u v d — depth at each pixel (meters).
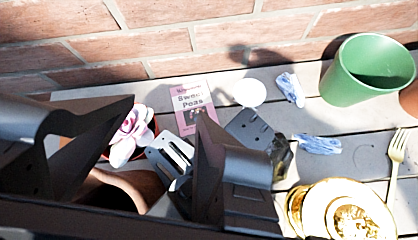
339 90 0.340
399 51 0.318
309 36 0.375
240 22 0.327
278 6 0.304
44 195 0.070
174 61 0.405
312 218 0.237
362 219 0.218
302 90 0.397
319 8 0.318
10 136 0.057
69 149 0.095
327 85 0.365
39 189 0.067
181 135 0.381
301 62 0.463
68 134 0.073
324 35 0.377
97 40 0.330
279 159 0.279
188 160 0.247
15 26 0.286
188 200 0.128
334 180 0.252
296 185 0.344
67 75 0.411
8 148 0.055
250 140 0.194
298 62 0.462
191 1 0.278
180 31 0.331
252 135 0.197
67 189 0.084
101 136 0.104
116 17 0.294
